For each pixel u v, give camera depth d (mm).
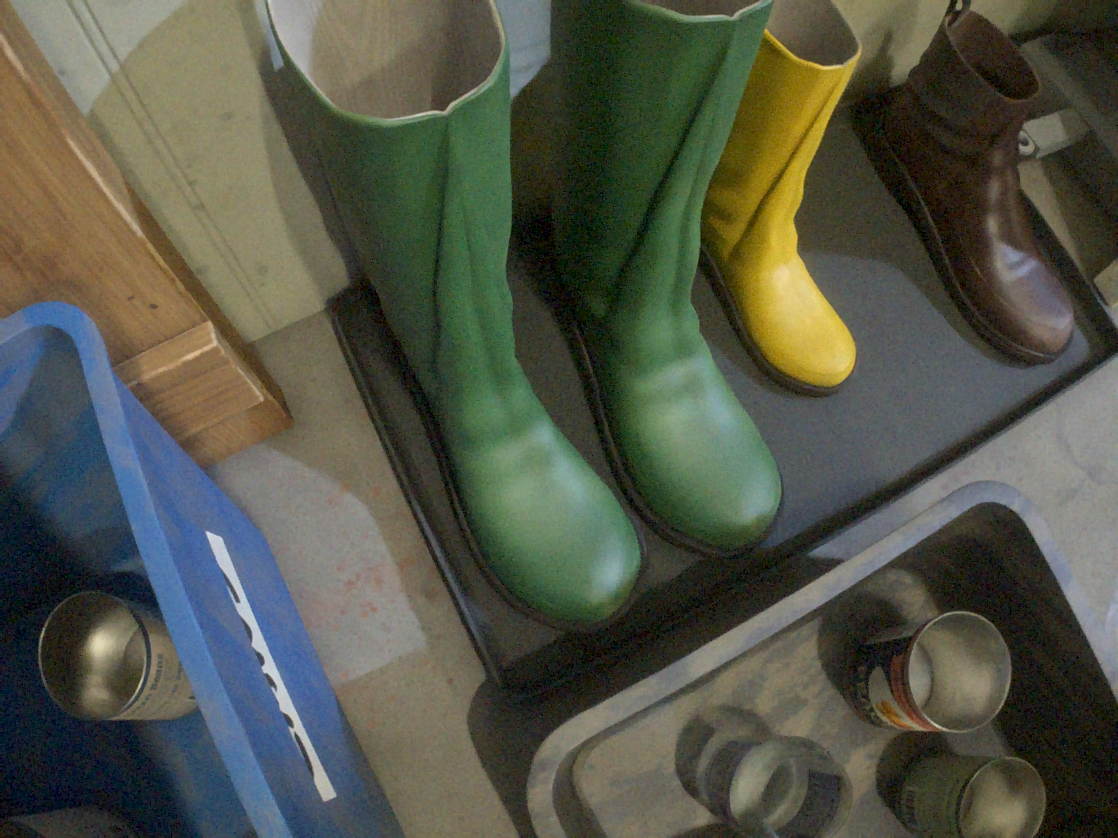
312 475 600
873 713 508
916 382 629
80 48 324
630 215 431
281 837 247
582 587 518
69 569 504
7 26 228
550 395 619
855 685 526
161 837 474
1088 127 676
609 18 314
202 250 508
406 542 584
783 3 461
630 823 515
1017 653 488
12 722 494
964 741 532
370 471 602
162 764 491
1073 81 693
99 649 478
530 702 548
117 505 472
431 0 341
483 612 563
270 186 488
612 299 529
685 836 512
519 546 529
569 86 387
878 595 570
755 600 574
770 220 553
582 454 604
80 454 408
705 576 574
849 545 588
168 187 441
